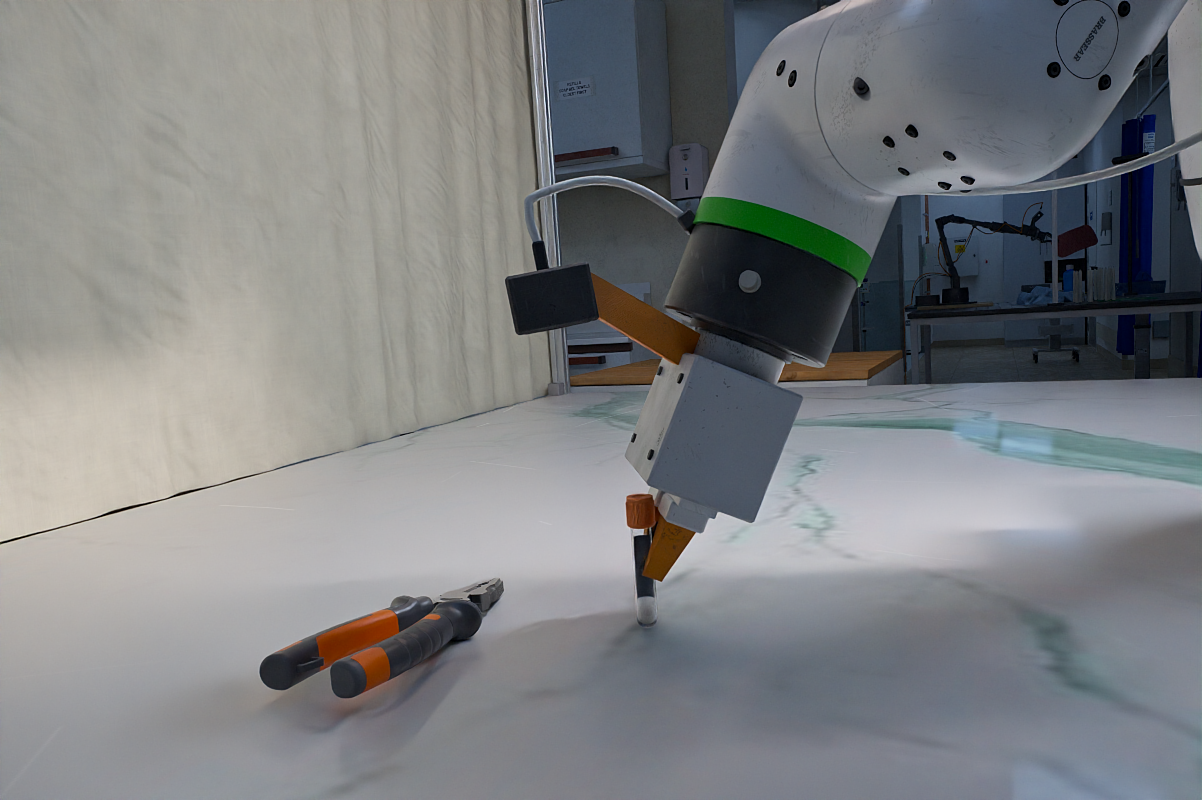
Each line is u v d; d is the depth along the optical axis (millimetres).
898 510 772
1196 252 5403
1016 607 529
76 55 973
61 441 939
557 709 434
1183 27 624
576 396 1919
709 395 477
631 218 3661
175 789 384
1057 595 545
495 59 1811
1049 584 565
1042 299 4157
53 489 930
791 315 476
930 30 360
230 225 1156
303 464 1239
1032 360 10267
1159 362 8559
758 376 501
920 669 453
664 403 510
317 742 417
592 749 393
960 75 351
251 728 437
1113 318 9285
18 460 903
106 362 1000
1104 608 520
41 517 921
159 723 450
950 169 385
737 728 403
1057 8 343
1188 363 4581
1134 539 648
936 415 1306
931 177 403
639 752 387
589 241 3749
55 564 781
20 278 904
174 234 1080
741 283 467
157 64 1063
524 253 1897
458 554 723
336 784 378
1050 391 1490
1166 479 824
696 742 393
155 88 1062
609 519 807
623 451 1170
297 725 436
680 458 478
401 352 1489
